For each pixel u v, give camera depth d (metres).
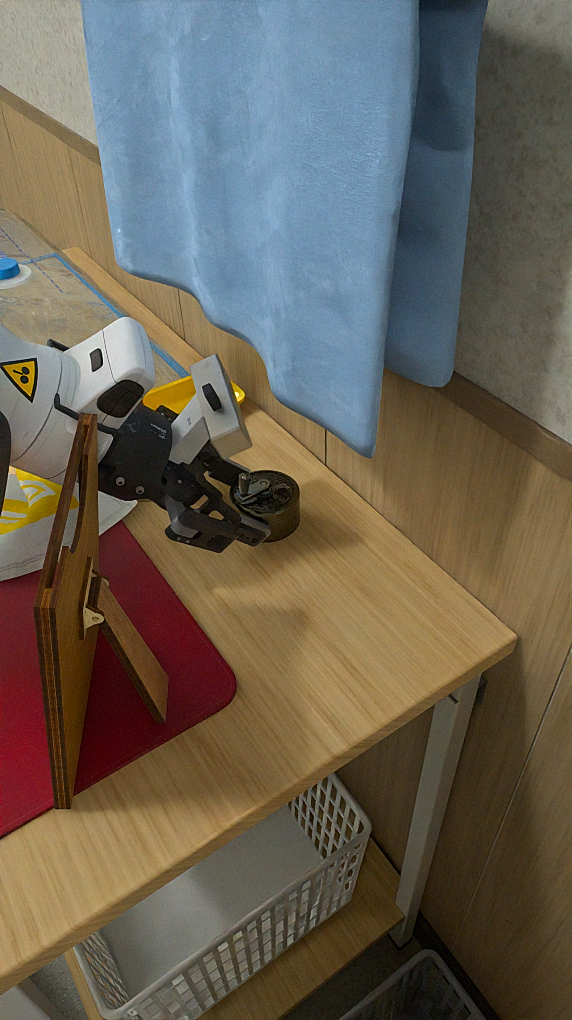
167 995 0.924
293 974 0.940
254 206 0.478
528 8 0.359
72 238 1.144
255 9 0.391
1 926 0.424
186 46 0.456
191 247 0.584
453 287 0.417
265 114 0.421
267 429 0.768
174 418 0.630
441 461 0.565
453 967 1.006
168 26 0.470
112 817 0.469
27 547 0.618
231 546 0.644
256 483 0.640
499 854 0.752
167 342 0.905
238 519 0.596
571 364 0.424
